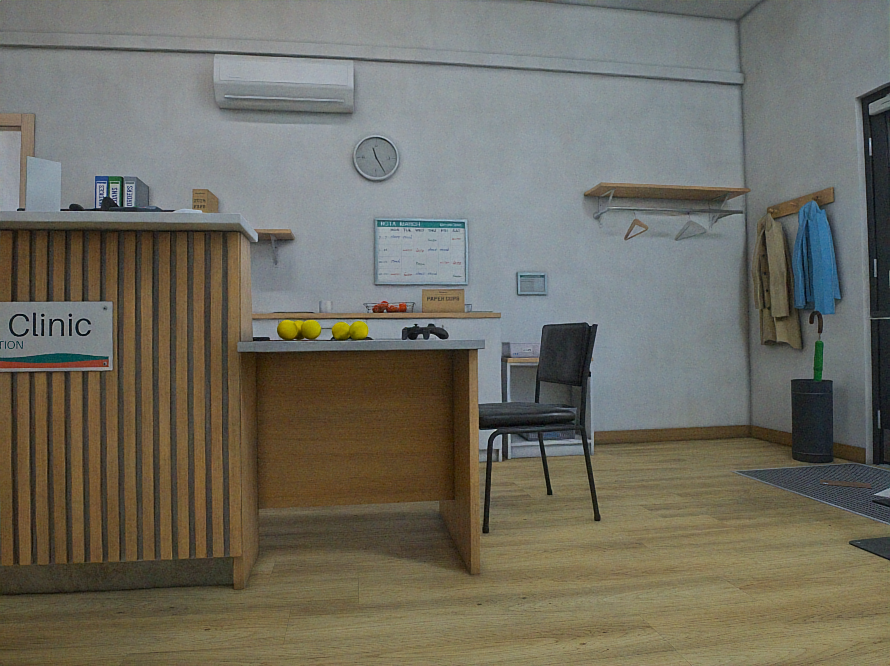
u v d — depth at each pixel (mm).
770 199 4207
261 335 3470
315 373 2144
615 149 4331
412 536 2295
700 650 1408
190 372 1793
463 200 4151
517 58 4194
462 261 4132
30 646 1434
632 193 4213
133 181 3586
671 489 2947
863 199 3444
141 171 3833
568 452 3853
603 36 4340
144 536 1746
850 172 3502
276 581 1863
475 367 1926
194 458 1774
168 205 3854
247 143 3939
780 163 4098
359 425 2164
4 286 1703
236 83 3741
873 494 2735
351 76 3849
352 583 1847
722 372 4419
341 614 1634
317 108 3947
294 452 2127
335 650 1439
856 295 3474
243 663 1376
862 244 3435
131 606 1674
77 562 1715
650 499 2772
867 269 3436
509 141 4211
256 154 3946
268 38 3975
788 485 2951
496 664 1369
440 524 2443
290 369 2132
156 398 1776
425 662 1382
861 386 3441
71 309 1726
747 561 1970
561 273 4246
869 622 1511
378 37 4088
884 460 3341
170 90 3871
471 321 3660
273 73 3772
